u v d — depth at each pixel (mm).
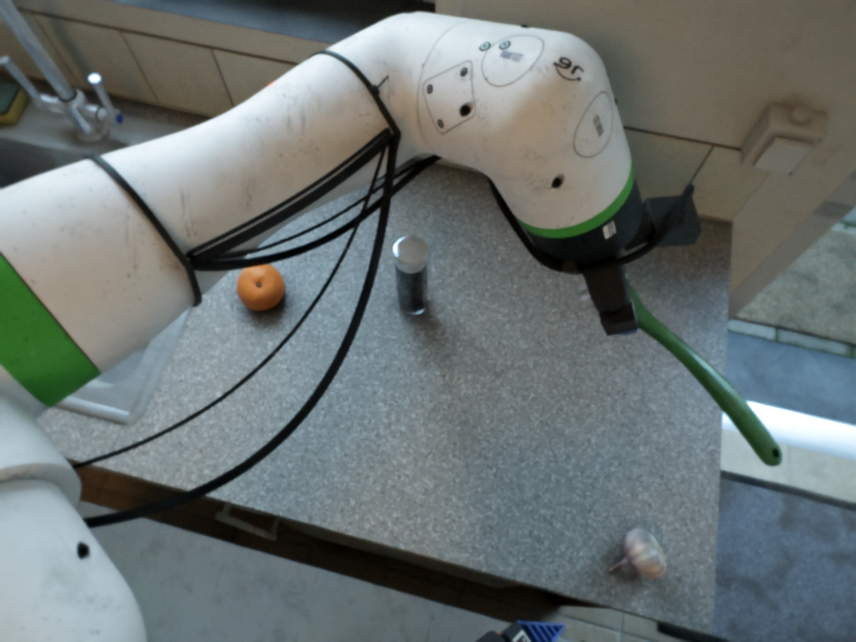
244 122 410
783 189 892
